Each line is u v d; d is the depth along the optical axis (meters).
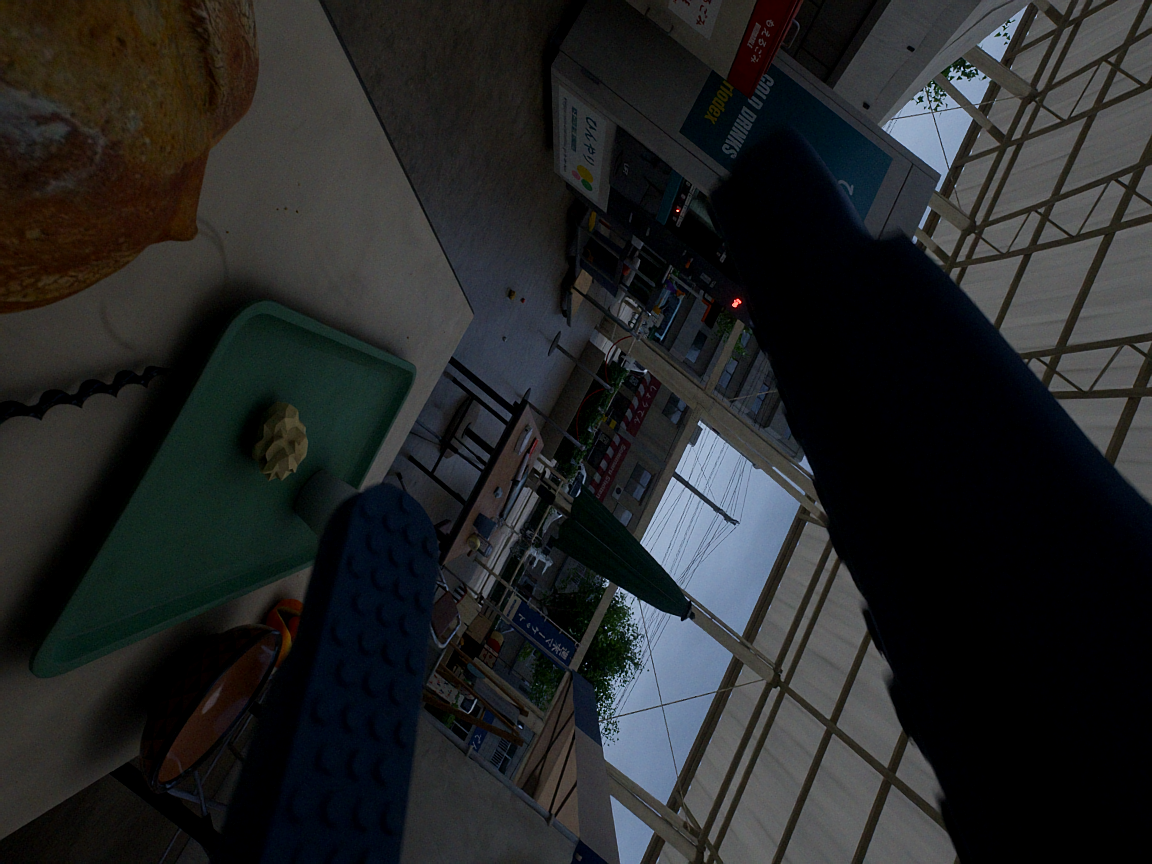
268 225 0.377
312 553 0.692
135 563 0.412
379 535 0.080
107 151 0.171
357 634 0.071
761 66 1.903
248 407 0.446
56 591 0.365
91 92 0.161
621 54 2.256
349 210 0.453
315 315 0.479
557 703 5.919
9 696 0.377
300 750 0.060
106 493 0.361
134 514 0.387
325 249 0.448
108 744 0.507
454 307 0.795
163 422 0.375
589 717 4.914
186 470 0.413
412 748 0.072
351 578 0.074
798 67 2.308
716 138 2.242
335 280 0.482
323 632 0.067
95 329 0.300
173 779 0.533
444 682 4.291
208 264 0.346
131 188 0.185
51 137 0.158
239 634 0.543
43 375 0.288
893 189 2.274
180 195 0.220
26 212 0.166
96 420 0.328
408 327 0.677
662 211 2.567
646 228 2.797
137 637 0.430
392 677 0.073
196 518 0.453
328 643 0.067
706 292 2.928
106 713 0.481
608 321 10.505
